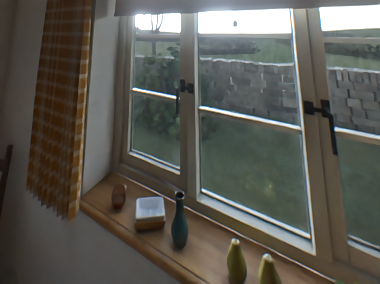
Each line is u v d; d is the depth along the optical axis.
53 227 0.925
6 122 1.276
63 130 0.829
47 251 0.922
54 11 0.973
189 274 0.595
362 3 0.582
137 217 0.727
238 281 0.564
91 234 0.810
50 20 0.985
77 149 0.767
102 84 1.022
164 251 0.656
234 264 0.578
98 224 0.800
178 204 0.693
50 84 0.898
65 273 0.848
